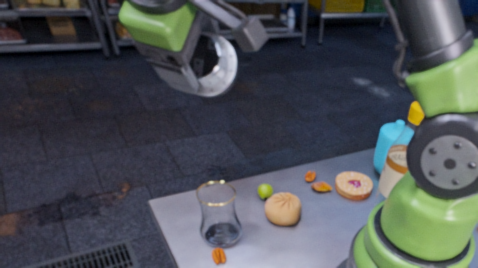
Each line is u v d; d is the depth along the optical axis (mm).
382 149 701
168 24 363
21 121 2241
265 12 3960
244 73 3197
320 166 737
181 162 2218
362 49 4098
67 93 2534
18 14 2510
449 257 361
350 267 411
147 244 1753
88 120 2359
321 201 663
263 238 578
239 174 2229
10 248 1617
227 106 2763
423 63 266
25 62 2727
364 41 4297
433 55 259
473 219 330
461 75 256
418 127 287
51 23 2771
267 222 604
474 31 5404
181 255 530
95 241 1716
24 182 1900
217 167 2241
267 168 2315
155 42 382
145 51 403
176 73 427
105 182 1996
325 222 626
